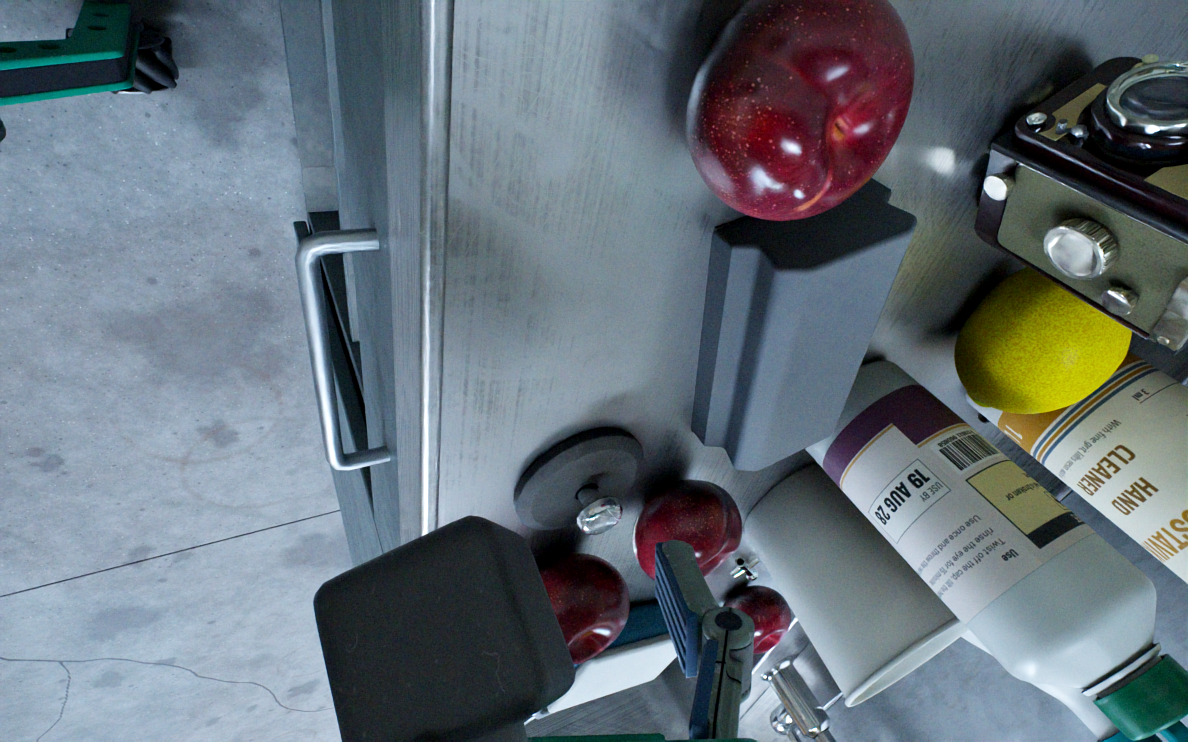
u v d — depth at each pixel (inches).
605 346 9.14
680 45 6.45
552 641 3.11
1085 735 21.93
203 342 44.18
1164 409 13.89
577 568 12.01
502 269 7.34
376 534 22.81
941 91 8.75
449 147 5.98
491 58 5.68
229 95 35.03
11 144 32.16
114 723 69.64
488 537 2.91
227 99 35.11
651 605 17.20
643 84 6.56
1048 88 9.84
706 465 13.29
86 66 23.39
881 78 5.64
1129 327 9.66
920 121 8.97
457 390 8.35
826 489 15.32
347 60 11.15
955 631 15.42
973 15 8.05
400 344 8.65
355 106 11.24
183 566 58.13
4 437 42.27
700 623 7.17
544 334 8.39
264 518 58.73
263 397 49.59
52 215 35.03
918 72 8.29
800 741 32.92
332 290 31.48
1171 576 18.90
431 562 2.85
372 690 2.68
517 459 10.03
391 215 7.64
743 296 8.83
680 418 11.49
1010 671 10.75
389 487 16.69
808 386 9.84
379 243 11.49
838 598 13.88
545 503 10.68
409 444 9.46
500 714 2.58
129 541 53.21
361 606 2.82
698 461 13.00
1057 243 9.52
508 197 6.73
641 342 9.46
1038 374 12.37
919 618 12.85
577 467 10.38
